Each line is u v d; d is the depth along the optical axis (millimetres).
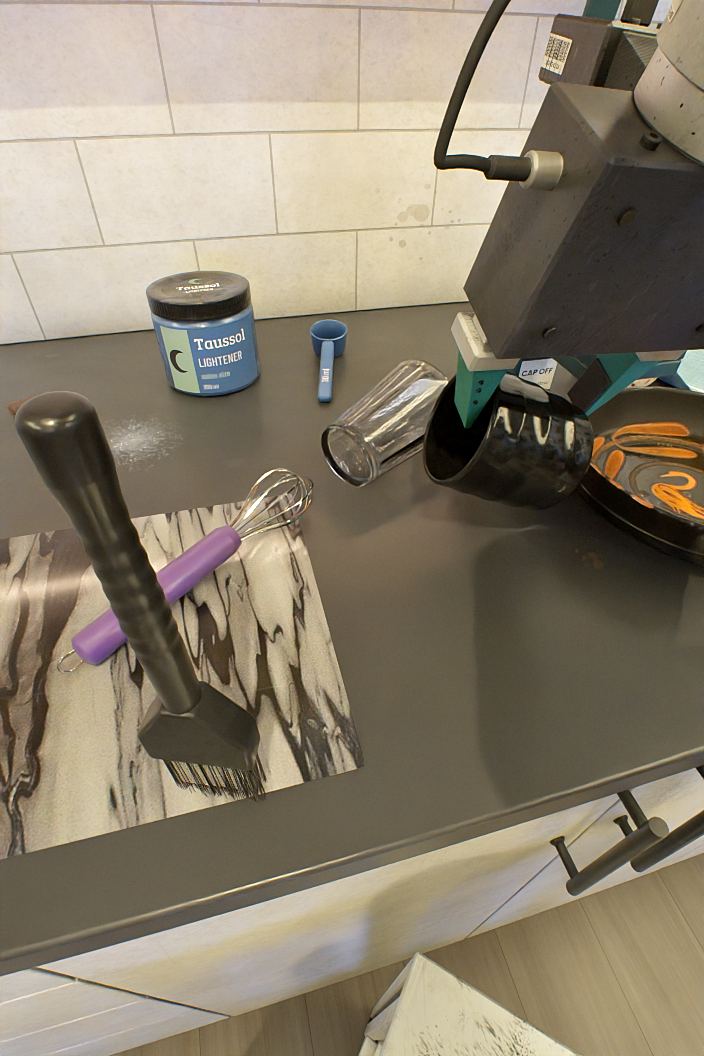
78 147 500
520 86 559
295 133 538
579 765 243
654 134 154
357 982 857
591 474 338
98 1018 448
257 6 464
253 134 529
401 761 245
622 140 154
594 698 269
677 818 504
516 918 808
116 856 214
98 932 195
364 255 641
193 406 495
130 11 445
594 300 201
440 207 625
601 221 167
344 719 259
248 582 327
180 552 346
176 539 355
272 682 274
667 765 246
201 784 226
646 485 383
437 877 380
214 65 484
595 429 418
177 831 221
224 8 459
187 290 470
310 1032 809
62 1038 483
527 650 291
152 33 458
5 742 248
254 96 508
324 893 319
